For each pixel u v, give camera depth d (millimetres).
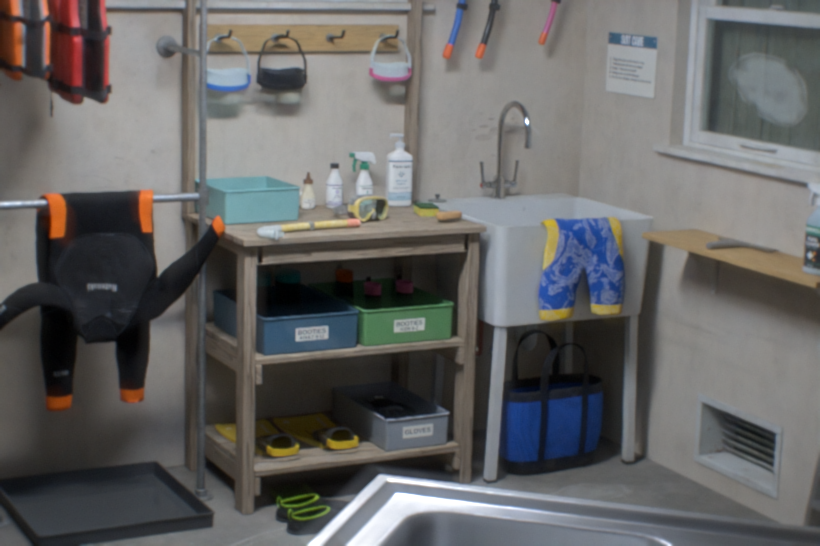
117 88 5393
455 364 6166
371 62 5693
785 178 5169
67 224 5005
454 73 5940
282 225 5204
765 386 5367
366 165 5736
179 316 5636
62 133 5338
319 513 5188
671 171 5745
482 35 5963
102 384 5556
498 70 6019
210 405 5748
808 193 5126
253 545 5006
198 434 5367
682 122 5754
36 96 5278
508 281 5501
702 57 5655
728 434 5726
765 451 5570
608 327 6150
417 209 5631
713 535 2706
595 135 6148
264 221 5387
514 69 6049
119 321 5137
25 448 5476
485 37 5881
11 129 5262
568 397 5735
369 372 6008
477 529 2774
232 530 5127
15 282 5358
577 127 6217
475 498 2833
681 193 5702
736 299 5472
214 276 5667
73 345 5155
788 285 5236
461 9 5816
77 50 4790
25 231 5342
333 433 5622
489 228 5497
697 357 5679
